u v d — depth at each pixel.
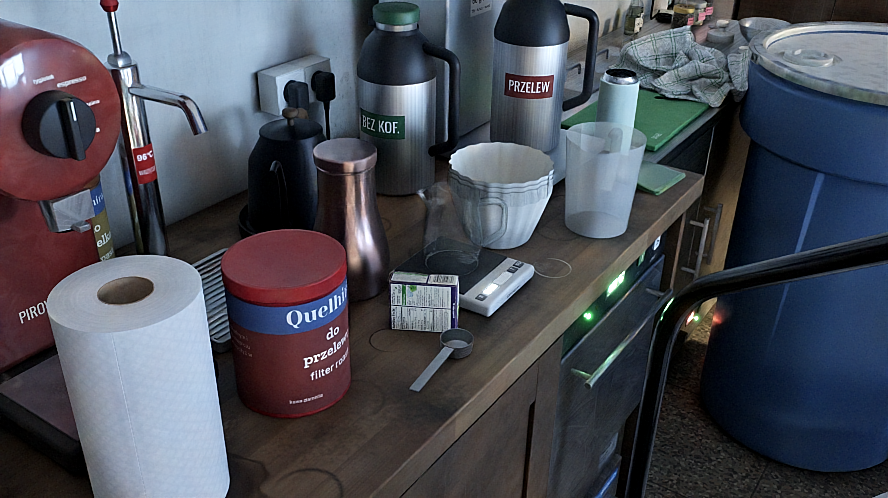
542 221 1.350
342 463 0.868
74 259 0.946
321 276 0.870
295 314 0.863
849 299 1.877
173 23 1.221
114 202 1.227
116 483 0.745
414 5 1.330
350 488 0.838
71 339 0.674
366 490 0.836
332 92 1.436
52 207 0.794
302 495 0.829
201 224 1.320
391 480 0.854
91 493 0.827
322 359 0.906
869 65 1.865
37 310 0.926
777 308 1.972
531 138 1.481
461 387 0.979
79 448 0.827
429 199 1.413
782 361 2.022
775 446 2.128
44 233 0.905
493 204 1.199
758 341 2.047
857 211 1.784
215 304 1.088
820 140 1.737
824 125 1.721
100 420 0.710
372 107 1.350
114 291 0.735
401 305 1.058
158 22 1.199
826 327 1.927
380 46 1.311
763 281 1.002
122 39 1.159
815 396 2.017
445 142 1.388
